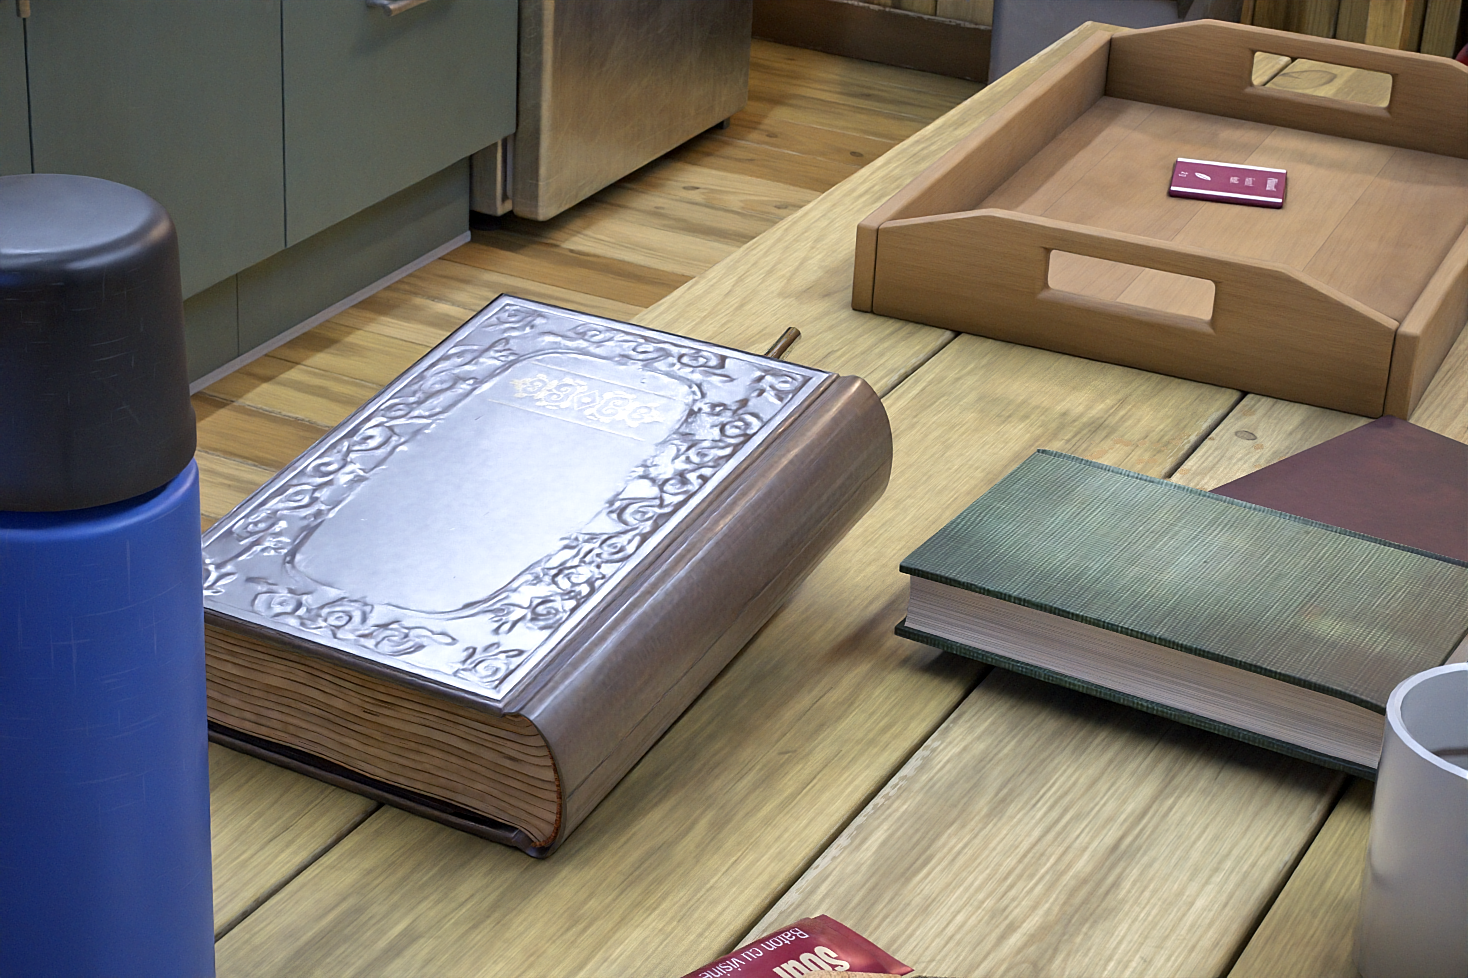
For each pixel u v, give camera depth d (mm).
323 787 991
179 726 774
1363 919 905
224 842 957
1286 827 997
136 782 767
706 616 997
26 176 752
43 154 2696
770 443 1059
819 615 1121
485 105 3403
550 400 1089
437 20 3262
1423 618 1046
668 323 1381
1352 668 1009
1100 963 918
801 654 1092
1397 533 1179
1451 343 1392
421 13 3229
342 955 902
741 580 1015
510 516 1023
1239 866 973
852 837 978
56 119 2701
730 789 1002
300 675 977
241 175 2991
